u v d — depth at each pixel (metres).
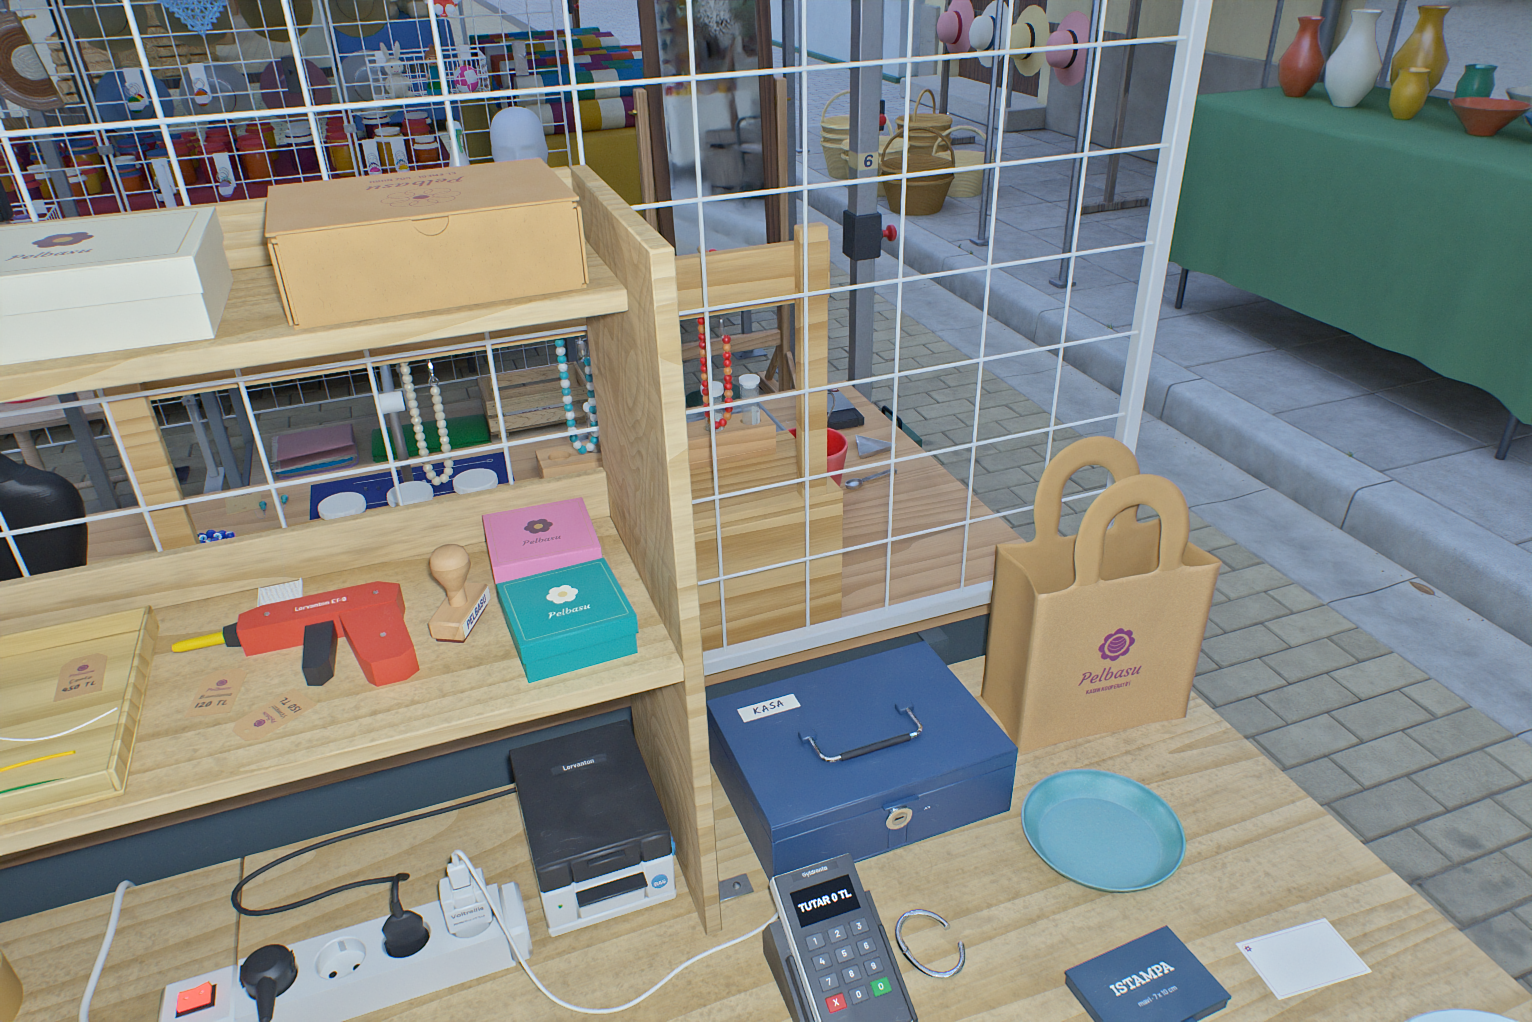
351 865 0.993
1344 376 3.434
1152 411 3.498
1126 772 1.072
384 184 0.708
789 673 1.322
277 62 5.309
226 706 0.736
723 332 1.113
